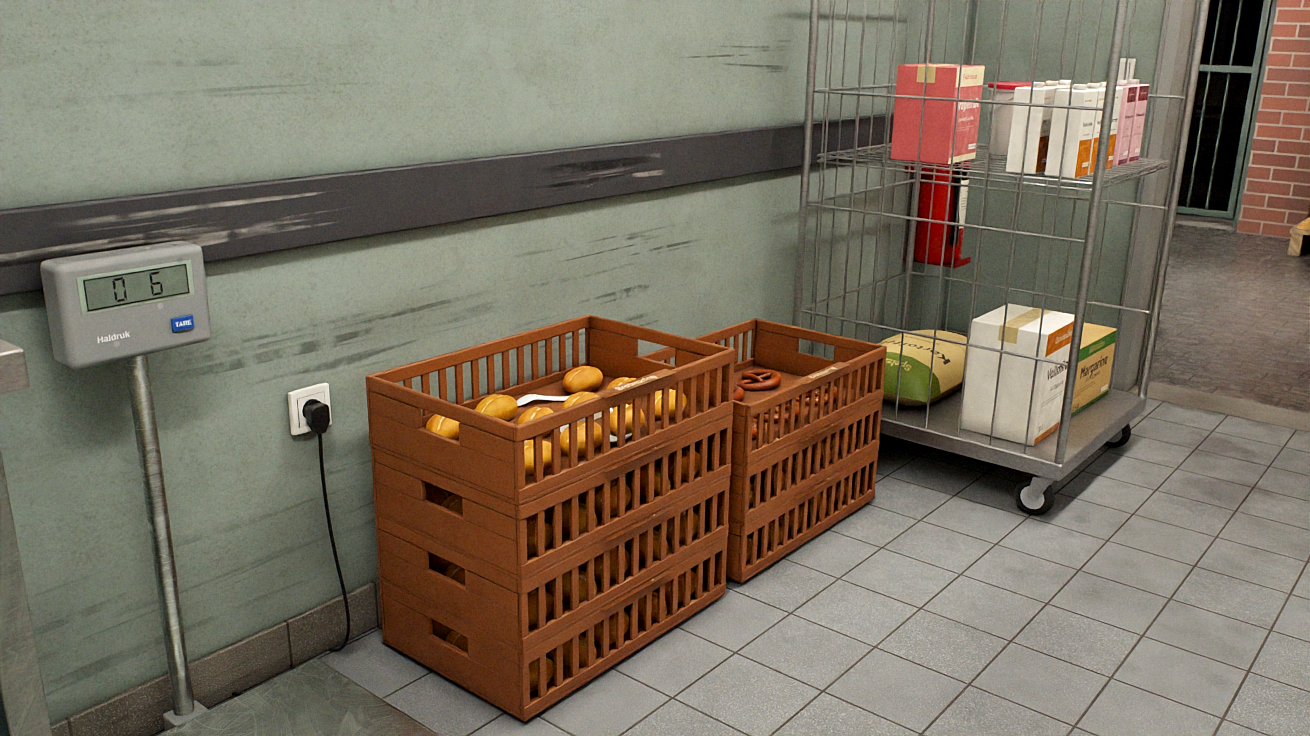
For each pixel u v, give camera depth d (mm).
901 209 3676
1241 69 6743
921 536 2666
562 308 2477
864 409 2694
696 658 2138
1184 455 3204
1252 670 2129
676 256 2766
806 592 2394
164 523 1733
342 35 1896
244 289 1852
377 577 2215
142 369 1653
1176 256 6031
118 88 1623
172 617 1779
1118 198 3614
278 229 1854
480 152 2194
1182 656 2173
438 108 2090
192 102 1715
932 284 3991
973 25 3790
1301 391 3796
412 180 2050
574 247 2466
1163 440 3318
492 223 2259
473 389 2193
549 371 2355
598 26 2380
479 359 2310
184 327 1667
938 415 3008
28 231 1546
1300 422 3493
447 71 2088
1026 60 3703
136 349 1619
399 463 1980
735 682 2063
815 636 2223
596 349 2424
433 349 2205
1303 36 6336
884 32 3344
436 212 2111
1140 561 2560
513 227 2307
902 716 1970
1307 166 6473
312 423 1968
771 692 2034
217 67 1734
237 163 1795
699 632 2230
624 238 2594
